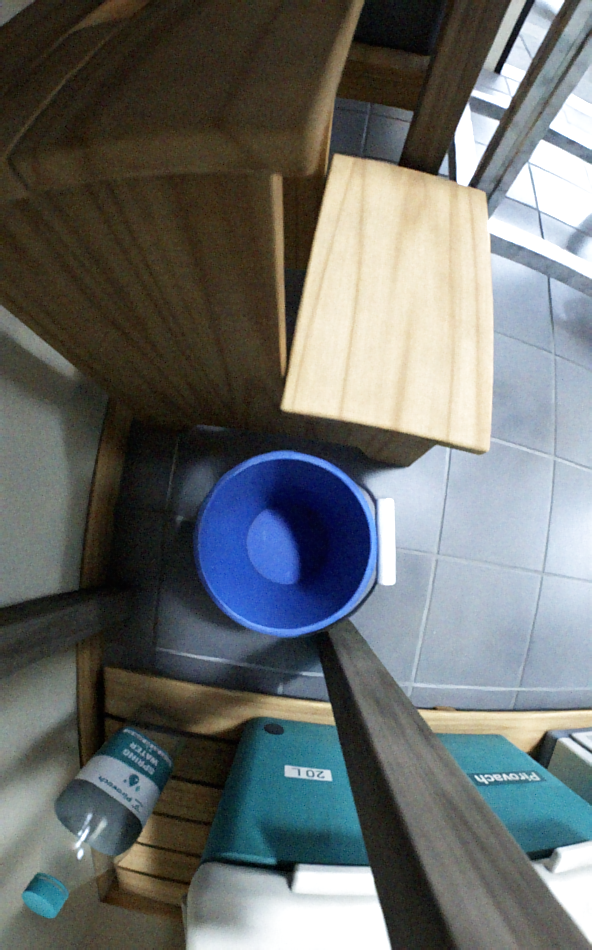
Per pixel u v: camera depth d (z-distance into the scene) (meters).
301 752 0.382
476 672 0.520
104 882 0.460
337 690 0.287
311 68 0.051
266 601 0.403
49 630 0.286
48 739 0.355
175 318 0.194
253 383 0.291
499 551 0.512
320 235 0.265
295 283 0.478
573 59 0.095
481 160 0.258
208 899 0.169
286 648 0.506
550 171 0.480
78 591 0.389
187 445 0.485
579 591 0.523
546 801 0.300
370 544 0.331
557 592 0.520
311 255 0.266
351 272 0.268
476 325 0.275
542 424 0.506
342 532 0.418
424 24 0.149
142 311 0.185
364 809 0.155
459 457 0.502
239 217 0.111
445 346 0.275
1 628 0.220
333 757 0.380
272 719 0.456
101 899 0.443
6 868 0.241
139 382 0.304
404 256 0.269
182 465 0.486
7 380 0.233
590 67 0.452
